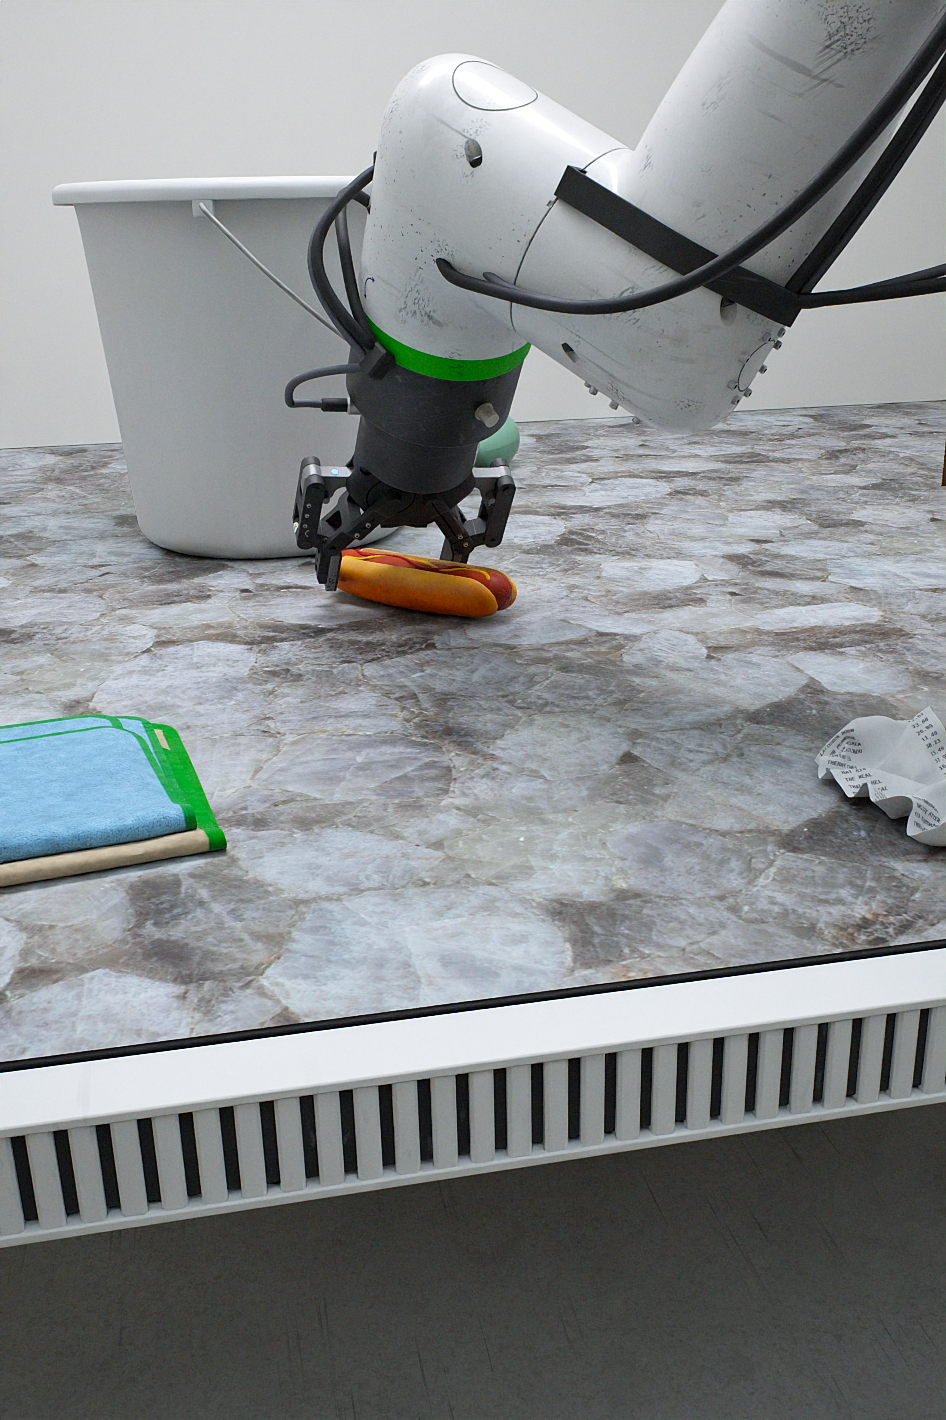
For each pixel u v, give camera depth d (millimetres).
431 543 1099
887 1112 1254
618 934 500
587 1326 1021
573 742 682
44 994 470
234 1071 430
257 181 922
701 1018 453
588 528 1139
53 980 478
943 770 615
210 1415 952
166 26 1490
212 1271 1082
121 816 568
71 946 500
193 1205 430
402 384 750
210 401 998
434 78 661
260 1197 433
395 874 549
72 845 556
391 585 900
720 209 594
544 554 1056
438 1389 969
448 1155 443
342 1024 453
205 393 996
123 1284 1071
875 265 1743
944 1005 463
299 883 544
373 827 592
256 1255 1098
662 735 688
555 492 1287
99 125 1509
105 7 1472
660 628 863
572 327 645
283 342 983
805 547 1059
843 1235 1105
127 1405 962
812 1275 1065
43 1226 421
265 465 1017
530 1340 1010
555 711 724
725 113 583
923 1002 461
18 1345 1015
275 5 1505
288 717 724
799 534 1102
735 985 471
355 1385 974
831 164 550
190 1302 1052
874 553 1036
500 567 1020
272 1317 1036
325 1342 1012
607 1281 1063
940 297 1775
